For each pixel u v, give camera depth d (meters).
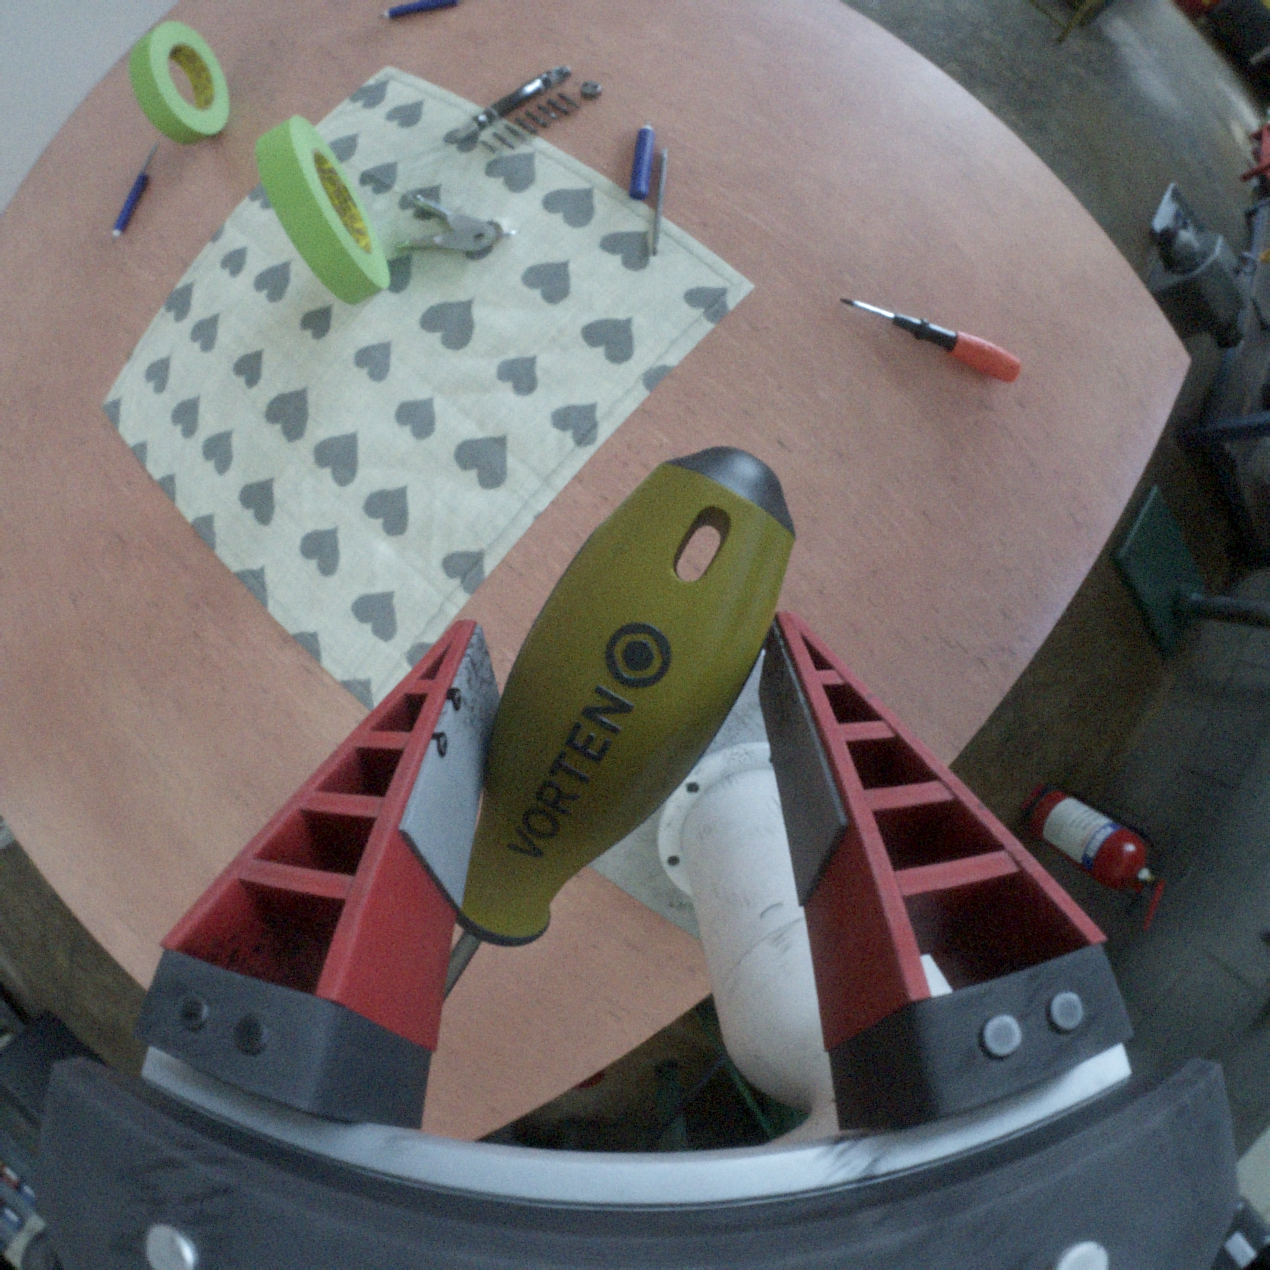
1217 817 0.800
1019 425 0.327
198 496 0.319
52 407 0.301
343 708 0.343
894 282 0.313
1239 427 0.810
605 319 0.314
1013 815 1.195
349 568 0.330
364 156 0.288
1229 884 0.663
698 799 0.327
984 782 1.177
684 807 0.329
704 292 0.312
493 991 0.376
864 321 0.317
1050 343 0.319
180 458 0.315
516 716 0.087
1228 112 0.810
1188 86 0.815
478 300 0.310
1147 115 0.884
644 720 0.079
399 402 0.317
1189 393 1.050
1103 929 0.920
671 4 0.272
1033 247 0.307
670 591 0.078
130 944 0.374
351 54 0.269
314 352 0.309
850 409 0.325
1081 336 0.318
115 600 0.328
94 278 0.286
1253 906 0.569
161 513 0.321
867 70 0.283
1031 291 0.313
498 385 0.317
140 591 0.328
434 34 0.271
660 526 0.080
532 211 0.301
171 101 0.194
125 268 0.288
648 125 0.287
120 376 0.302
